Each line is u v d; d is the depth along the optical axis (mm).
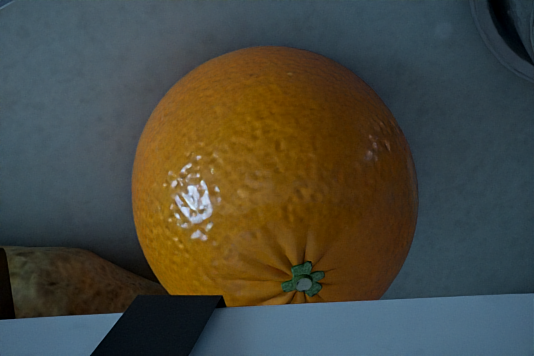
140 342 102
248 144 206
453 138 269
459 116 266
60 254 251
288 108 209
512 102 266
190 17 240
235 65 222
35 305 240
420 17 250
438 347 101
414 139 267
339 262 208
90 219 264
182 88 225
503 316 108
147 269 274
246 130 207
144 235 221
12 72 240
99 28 238
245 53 227
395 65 255
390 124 221
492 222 285
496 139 271
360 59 253
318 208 203
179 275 214
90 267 254
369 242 209
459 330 105
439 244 286
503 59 253
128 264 272
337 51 251
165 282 222
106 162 256
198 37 243
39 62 240
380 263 214
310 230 204
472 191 279
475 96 264
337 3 245
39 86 243
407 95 260
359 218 207
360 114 214
